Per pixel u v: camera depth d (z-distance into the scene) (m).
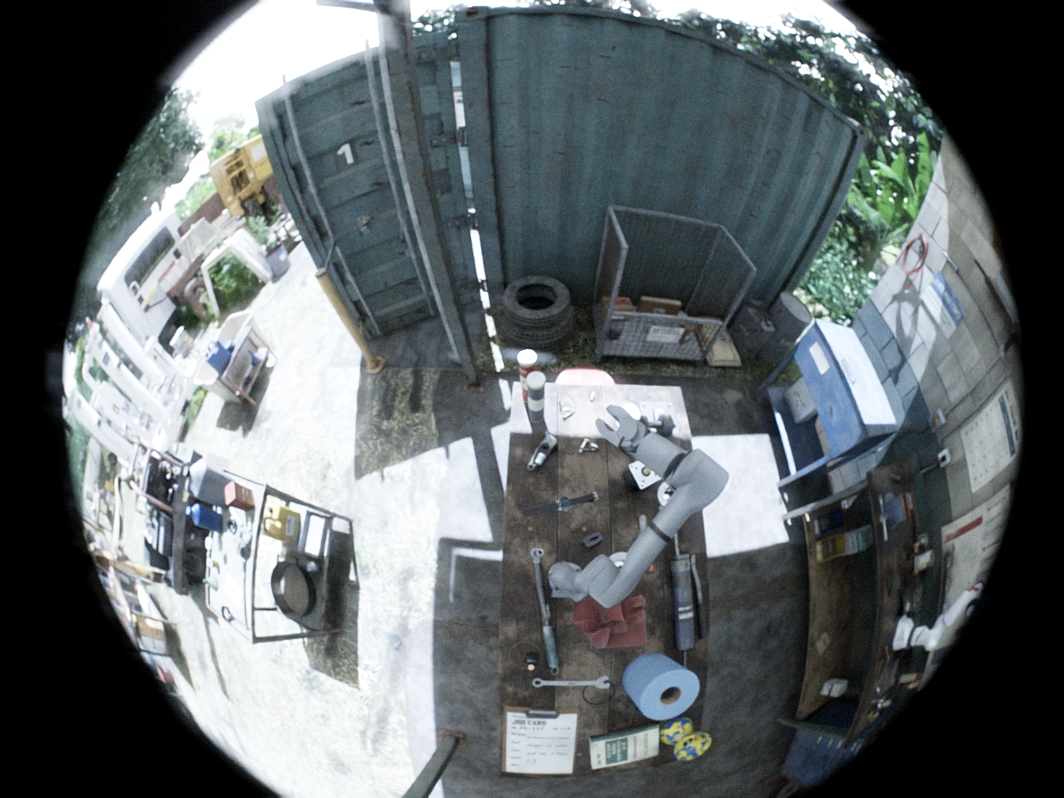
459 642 1.256
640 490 0.911
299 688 0.809
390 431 1.955
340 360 2.288
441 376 2.201
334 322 2.559
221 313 2.903
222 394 1.845
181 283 2.079
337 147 1.073
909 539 0.584
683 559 0.768
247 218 3.967
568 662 0.639
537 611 0.730
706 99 1.012
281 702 0.646
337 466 1.787
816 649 0.841
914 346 0.819
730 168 1.397
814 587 1.120
